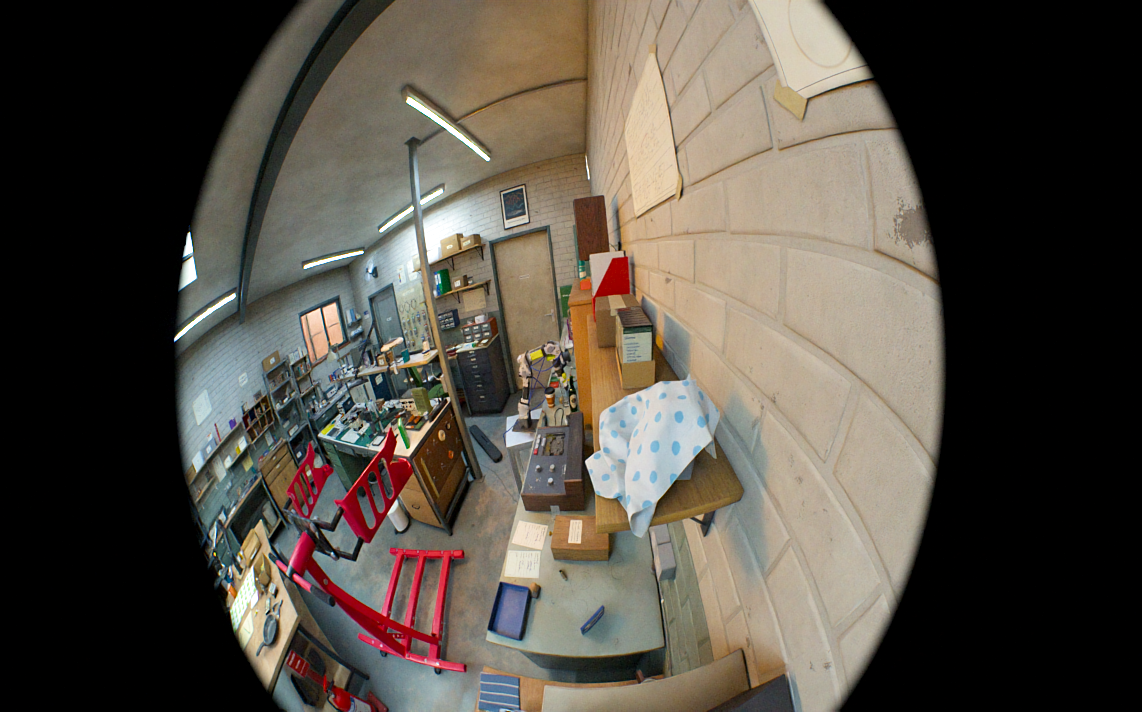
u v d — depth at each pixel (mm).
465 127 1454
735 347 254
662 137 353
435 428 1770
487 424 3255
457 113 1223
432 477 1633
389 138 1066
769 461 176
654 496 226
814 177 68
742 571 192
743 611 165
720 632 199
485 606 1236
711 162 224
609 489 286
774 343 171
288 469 1486
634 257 850
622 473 291
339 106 454
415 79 692
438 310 3570
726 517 265
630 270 960
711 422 272
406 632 728
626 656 597
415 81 708
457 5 358
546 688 171
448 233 3127
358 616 549
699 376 382
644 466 256
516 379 3926
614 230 1276
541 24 619
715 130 188
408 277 3416
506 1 427
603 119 948
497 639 522
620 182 875
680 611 389
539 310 3502
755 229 174
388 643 654
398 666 686
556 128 1884
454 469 2061
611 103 706
